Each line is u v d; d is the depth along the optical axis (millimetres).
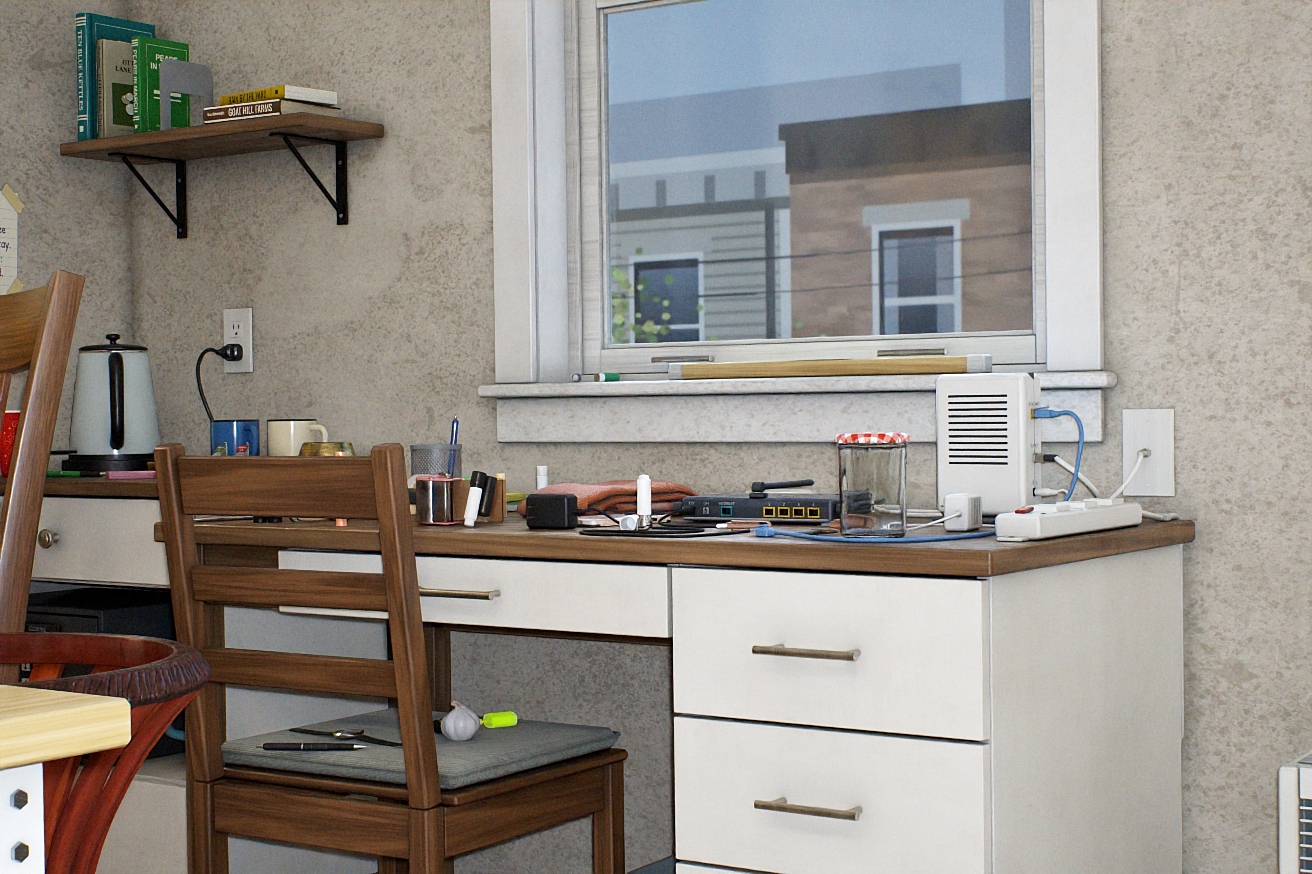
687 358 3120
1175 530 2531
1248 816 2579
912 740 2167
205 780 2599
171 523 2556
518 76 3212
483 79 3276
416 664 2384
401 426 3395
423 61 3349
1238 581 2580
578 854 3200
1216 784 2603
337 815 2487
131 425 3489
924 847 2161
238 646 3122
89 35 3559
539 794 2589
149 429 3517
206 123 3375
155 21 3720
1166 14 2618
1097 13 2657
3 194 3540
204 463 2521
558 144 3261
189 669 1937
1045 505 2305
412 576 2378
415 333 3372
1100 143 2663
